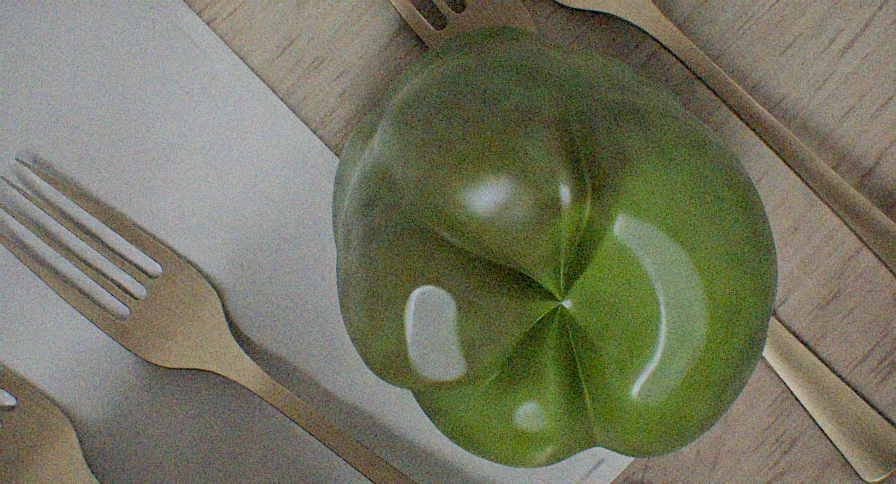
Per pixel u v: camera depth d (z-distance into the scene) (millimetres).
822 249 523
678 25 531
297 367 518
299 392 518
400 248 422
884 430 514
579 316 434
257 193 524
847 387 516
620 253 419
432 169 420
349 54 530
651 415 430
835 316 521
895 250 501
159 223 523
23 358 519
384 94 490
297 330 520
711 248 421
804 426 517
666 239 418
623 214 416
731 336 429
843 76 529
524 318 431
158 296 518
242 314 520
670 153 424
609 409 433
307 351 519
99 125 526
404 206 430
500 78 429
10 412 515
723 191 427
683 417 434
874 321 521
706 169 427
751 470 516
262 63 530
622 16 522
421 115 427
